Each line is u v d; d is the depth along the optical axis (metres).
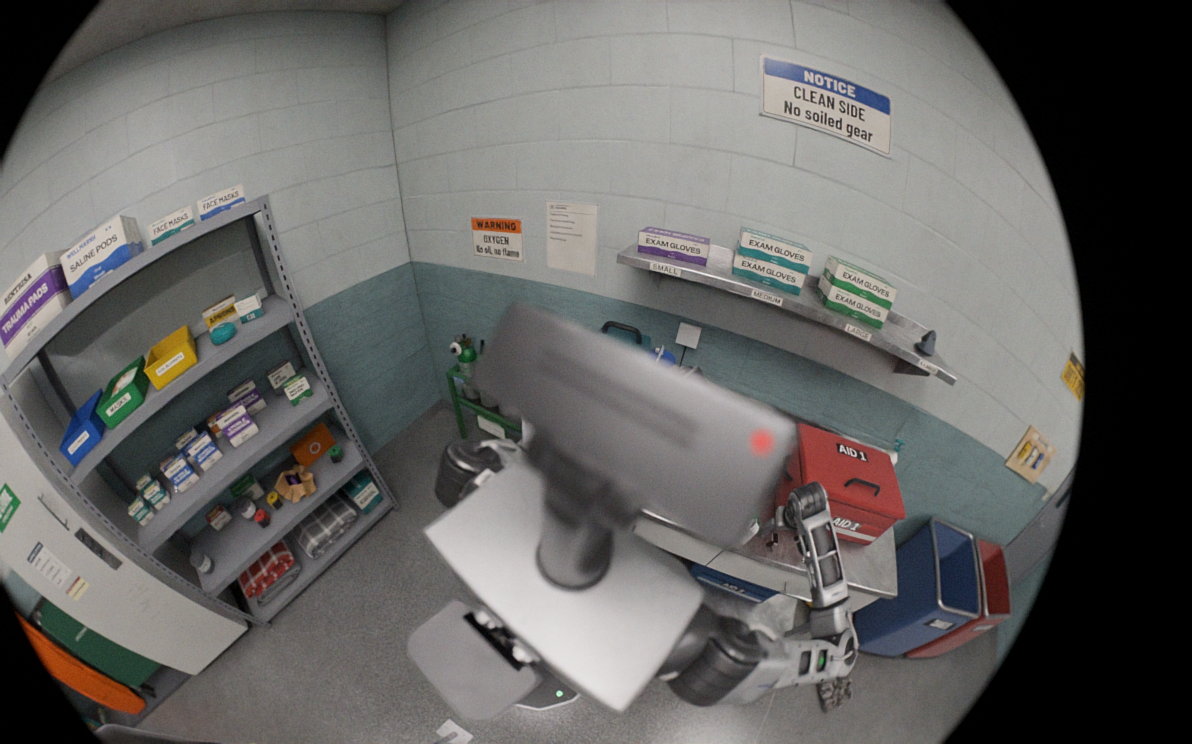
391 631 1.154
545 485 0.187
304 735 0.557
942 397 0.450
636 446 0.143
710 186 0.777
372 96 1.131
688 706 0.756
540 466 0.192
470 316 1.764
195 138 0.558
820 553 0.328
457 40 0.861
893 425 0.649
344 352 1.619
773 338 0.890
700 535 0.114
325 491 1.280
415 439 2.253
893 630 0.382
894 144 0.298
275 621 1.051
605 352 0.167
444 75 1.001
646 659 0.197
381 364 1.875
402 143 1.348
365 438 1.919
